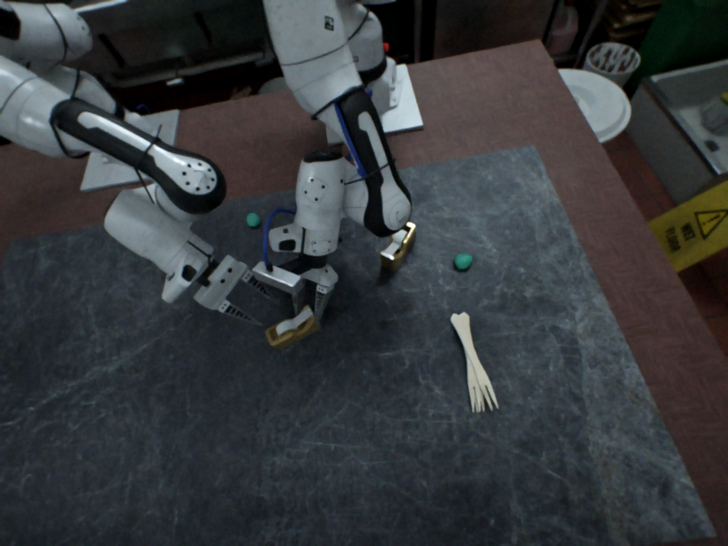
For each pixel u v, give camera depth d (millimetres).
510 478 641
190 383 788
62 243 1008
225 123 1149
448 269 832
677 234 1532
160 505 690
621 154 1932
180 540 661
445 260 843
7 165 1189
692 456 625
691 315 726
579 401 681
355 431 705
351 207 663
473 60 1136
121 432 760
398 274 842
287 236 656
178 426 751
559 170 917
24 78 536
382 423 706
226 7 1637
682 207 1529
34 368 850
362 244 889
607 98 1469
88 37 842
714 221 1390
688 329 715
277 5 476
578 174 905
